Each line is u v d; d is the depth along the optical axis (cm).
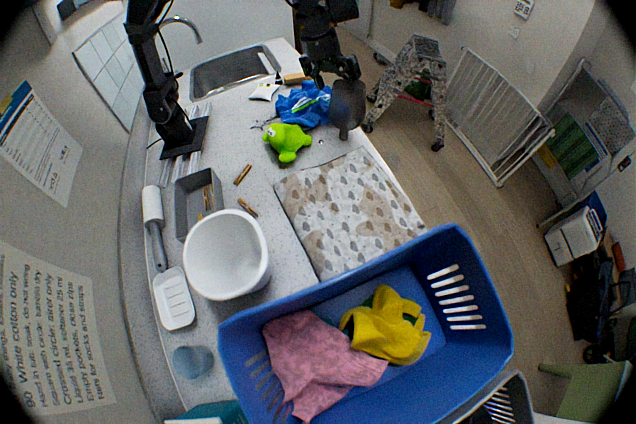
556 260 115.1
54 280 15.3
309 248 40.8
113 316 25.6
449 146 171.9
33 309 9.5
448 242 28.7
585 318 74.3
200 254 31.0
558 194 145.1
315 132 56.6
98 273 26.2
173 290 38.6
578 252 90.5
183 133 51.2
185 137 52.5
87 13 21.5
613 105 36.5
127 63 47.9
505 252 128.3
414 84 206.3
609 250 72.8
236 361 21.4
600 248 93.5
